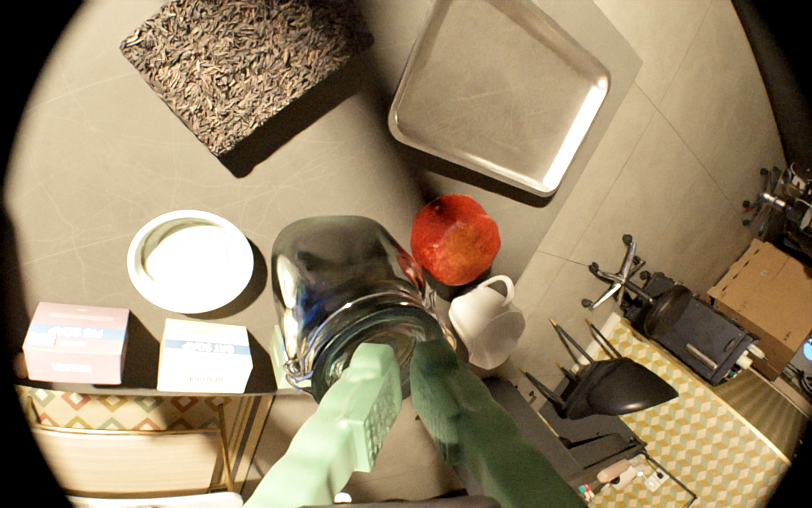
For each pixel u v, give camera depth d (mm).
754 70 2026
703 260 3140
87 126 224
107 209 257
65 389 305
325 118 302
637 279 2619
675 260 2801
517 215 471
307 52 249
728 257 3496
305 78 258
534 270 1944
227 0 211
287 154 303
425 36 282
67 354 238
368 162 340
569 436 2765
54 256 251
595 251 2135
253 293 354
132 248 259
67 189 236
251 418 1544
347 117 310
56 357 234
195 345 314
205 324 342
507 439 107
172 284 301
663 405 2306
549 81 380
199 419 1413
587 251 2093
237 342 343
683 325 2274
